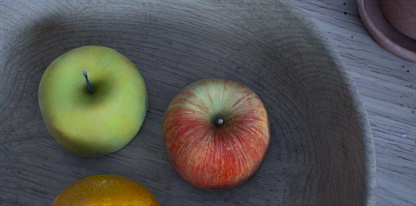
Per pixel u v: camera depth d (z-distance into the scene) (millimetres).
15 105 410
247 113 341
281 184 385
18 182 393
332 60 346
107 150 375
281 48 387
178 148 342
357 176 323
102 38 428
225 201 384
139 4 417
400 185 397
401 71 433
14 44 400
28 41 407
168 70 426
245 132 335
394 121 417
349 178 332
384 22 446
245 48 413
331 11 457
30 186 391
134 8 420
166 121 351
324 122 368
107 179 331
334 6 459
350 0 461
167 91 419
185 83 422
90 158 399
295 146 391
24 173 395
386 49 437
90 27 423
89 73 361
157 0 413
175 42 429
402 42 439
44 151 402
